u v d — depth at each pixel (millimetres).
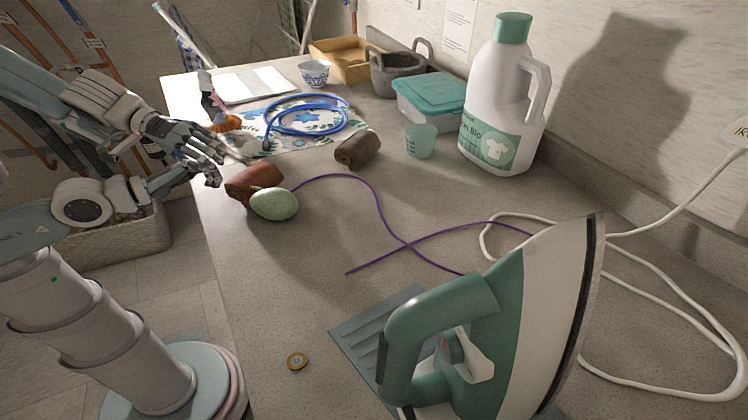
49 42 1477
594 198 677
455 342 325
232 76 1075
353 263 576
